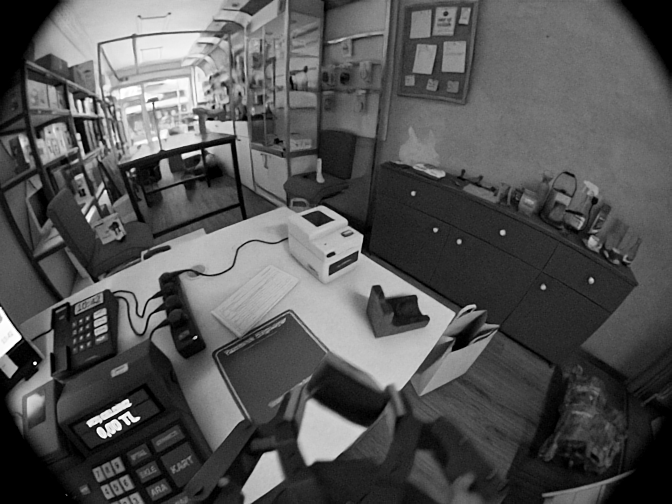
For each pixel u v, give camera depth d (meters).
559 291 0.813
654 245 0.475
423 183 1.230
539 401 0.780
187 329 0.352
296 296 0.505
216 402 0.285
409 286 0.550
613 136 0.537
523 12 0.566
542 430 0.642
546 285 0.865
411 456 0.070
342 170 1.948
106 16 1.040
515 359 1.030
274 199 2.470
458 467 0.064
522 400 0.811
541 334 0.938
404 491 0.055
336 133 1.855
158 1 1.350
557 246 0.776
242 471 0.070
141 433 0.171
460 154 1.261
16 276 0.433
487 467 0.056
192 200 2.663
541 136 0.851
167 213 2.338
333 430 0.273
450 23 0.872
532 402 0.787
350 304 0.495
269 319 0.444
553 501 0.279
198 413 0.262
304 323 0.444
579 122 0.659
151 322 0.388
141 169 3.280
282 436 0.088
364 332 0.433
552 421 0.662
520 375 0.938
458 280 1.286
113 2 0.864
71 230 0.693
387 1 1.004
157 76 4.349
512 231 0.937
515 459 0.566
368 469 0.069
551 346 0.896
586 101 0.580
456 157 1.290
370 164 1.844
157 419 0.195
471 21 0.789
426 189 1.231
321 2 1.277
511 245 0.963
